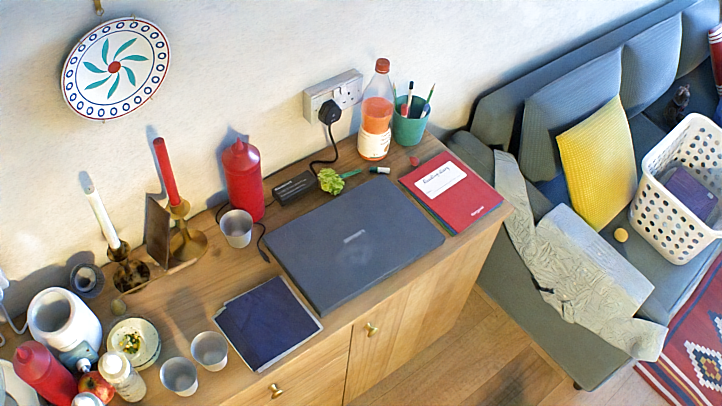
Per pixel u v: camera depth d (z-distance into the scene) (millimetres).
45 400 922
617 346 1482
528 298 1815
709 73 2486
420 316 1479
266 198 1304
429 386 1847
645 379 1865
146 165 1060
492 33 1563
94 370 998
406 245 1213
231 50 1009
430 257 1229
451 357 1921
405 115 1349
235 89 1086
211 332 1012
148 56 874
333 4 1094
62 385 866
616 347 1537
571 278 1544
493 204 1320
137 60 866
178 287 1138
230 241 1181
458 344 1955
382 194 1298
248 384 1018
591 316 1531
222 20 945
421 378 1865
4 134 780
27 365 787
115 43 812
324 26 1124
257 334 1069
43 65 756
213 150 1163
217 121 1113
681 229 1574
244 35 1004
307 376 1226
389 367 1666
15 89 744
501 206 1333
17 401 875
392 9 1219
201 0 884
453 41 1464
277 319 1092
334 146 1334
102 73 834
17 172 846
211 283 1152
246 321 1084
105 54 813
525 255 1664
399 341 1521
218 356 1043
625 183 1700
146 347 1022
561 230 1531
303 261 1171
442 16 1355
